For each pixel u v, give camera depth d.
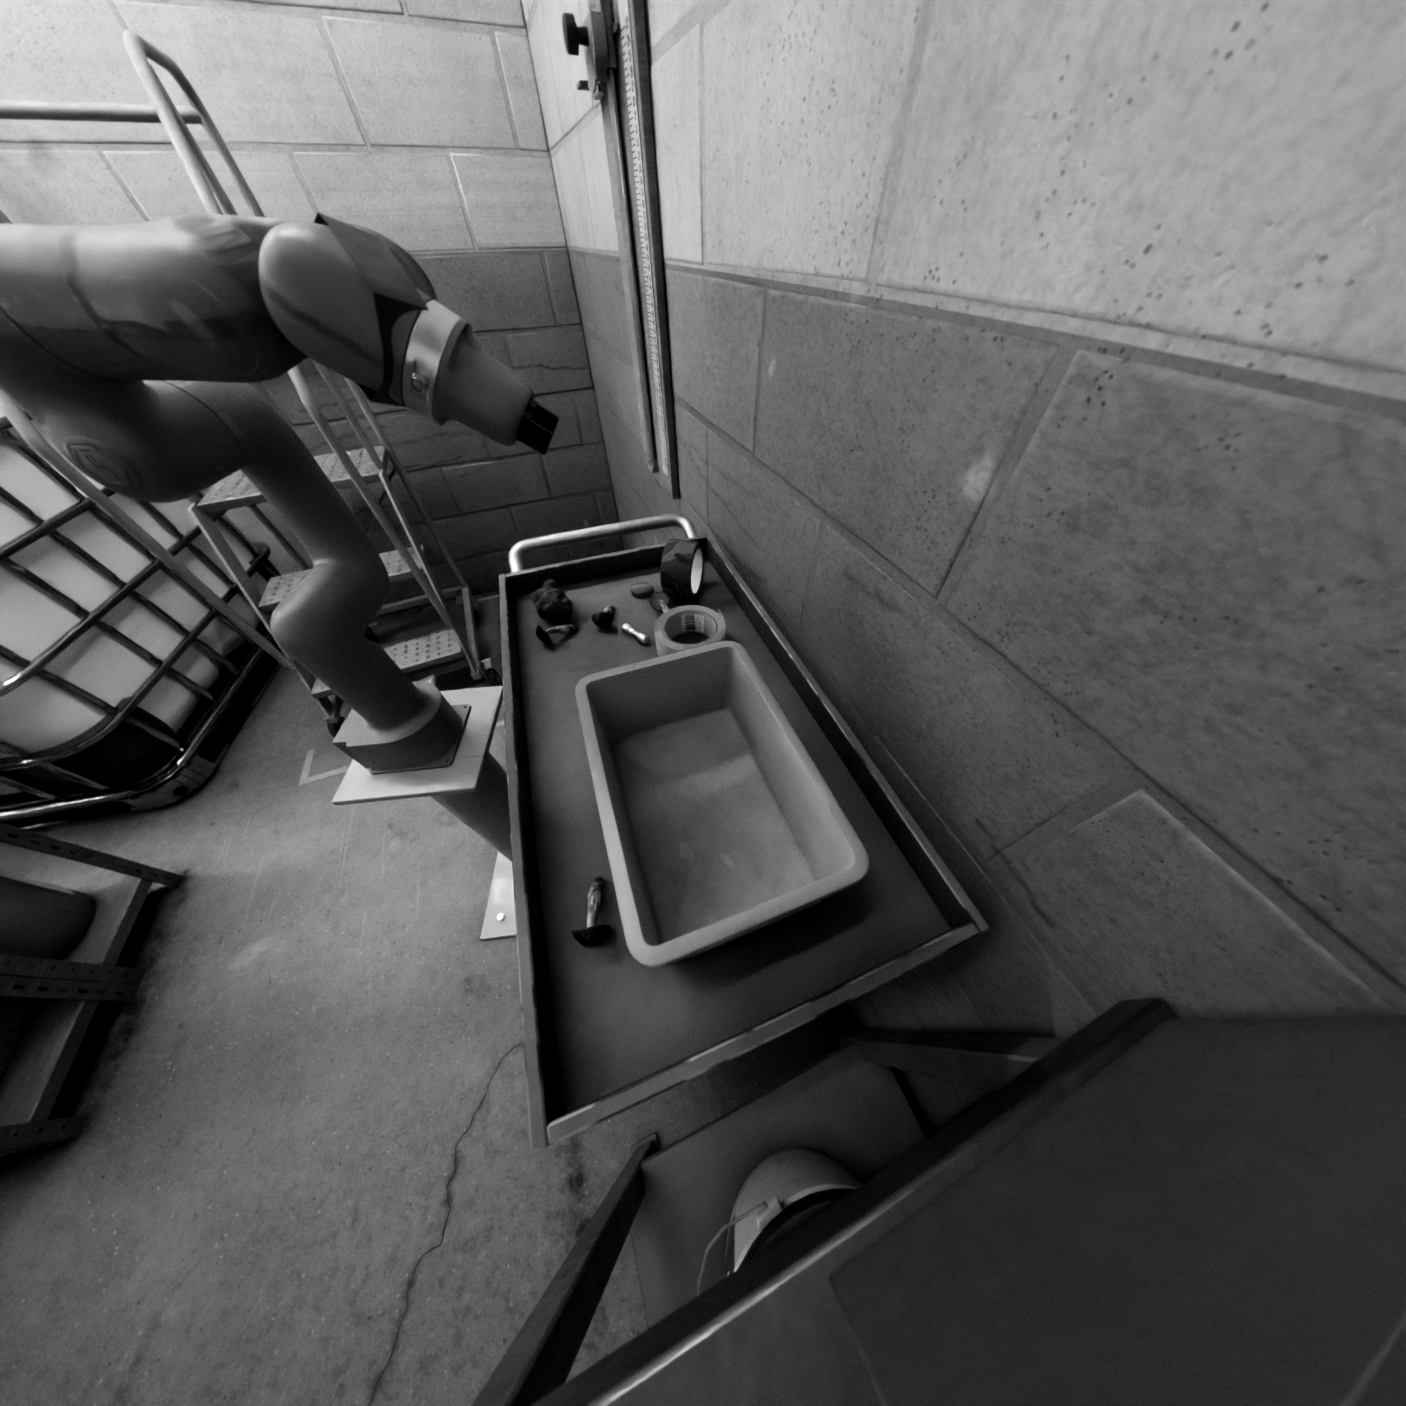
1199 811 0.241
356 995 1.006
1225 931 0.246
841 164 0.331
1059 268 0.226
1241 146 0.160
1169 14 0.165
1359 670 0.172
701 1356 0.193
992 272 0.257
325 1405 0.638
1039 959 0.393
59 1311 0.690
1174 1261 0.133
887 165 0.296
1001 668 0.343
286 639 0.445
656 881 0.421
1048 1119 0.241
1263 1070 0.190
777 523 0.618
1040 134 0.214
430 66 1.013
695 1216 0.655
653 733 0.542
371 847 1.251
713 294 0.582
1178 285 0.187
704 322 0.632
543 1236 0.760
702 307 0.624
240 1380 0.651
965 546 0.339
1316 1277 0.110
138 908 1.062
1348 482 0.161
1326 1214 0.123
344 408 1.130
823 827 0.368
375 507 1.094
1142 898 0.287
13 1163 0.805
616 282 0.980
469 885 1.182
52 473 1.119
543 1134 0.274
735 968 0.375
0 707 0.994
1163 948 0.282
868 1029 0.909
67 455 0.297
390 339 0.264
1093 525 0.249
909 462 0.363
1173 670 0.234
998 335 0.265
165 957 1.052
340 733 0.585
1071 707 0.295
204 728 1.400
